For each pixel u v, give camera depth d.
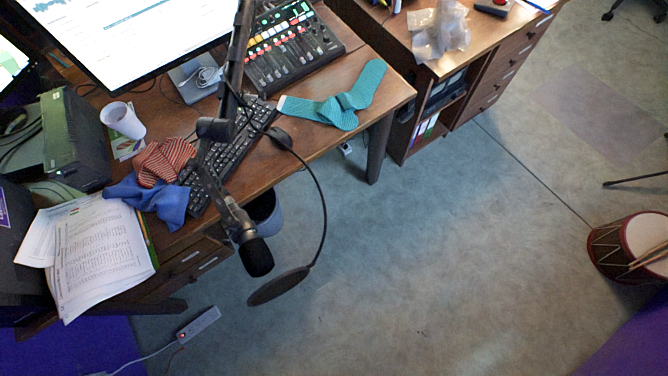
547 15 1.198
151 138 0.978
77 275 0.753
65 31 0.719
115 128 0.891
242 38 0.719
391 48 1.171
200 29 0.896
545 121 1.789
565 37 2.037
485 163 1.702
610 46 1.986
